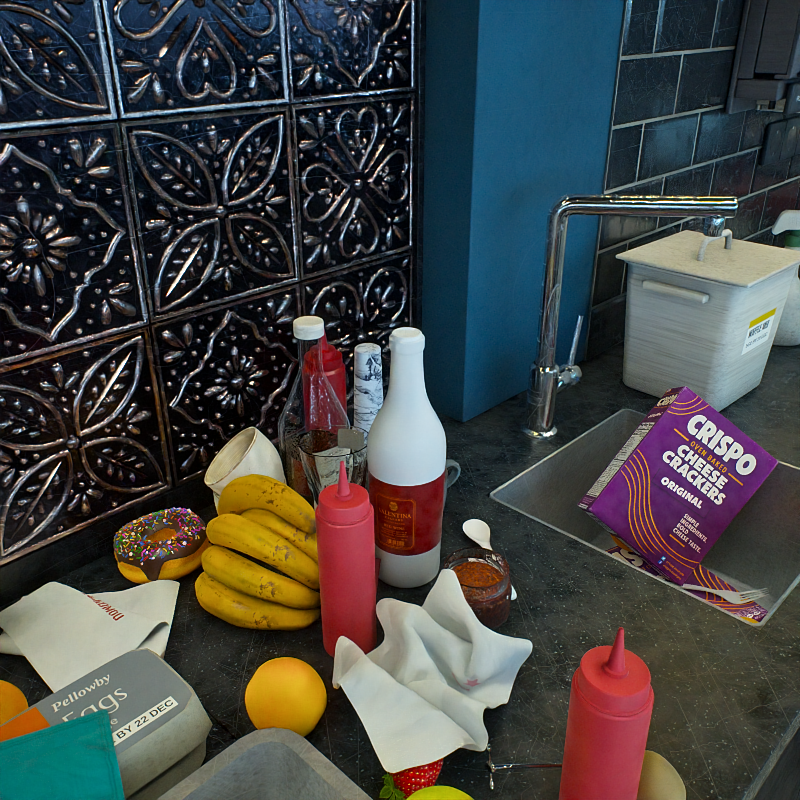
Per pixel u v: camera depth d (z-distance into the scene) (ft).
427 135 3.510
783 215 4.586
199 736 2.092
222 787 1.924
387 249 3.617
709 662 2.510
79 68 2.411
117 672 2.164
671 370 4.063
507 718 2.310
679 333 3.954
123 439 2.902
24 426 2.628
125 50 2.493
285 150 3.040
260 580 2.561
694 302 3.836
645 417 3.642
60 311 2.595
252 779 1.992
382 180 3.457
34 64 2.312
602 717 1.684
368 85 3.237
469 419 3.976
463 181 3.450
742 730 2.278
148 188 2.688
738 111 4.951
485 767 2.163
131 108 2.560
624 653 1.770
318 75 3.034
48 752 1.930
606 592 2.804
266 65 2.865
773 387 4.310
